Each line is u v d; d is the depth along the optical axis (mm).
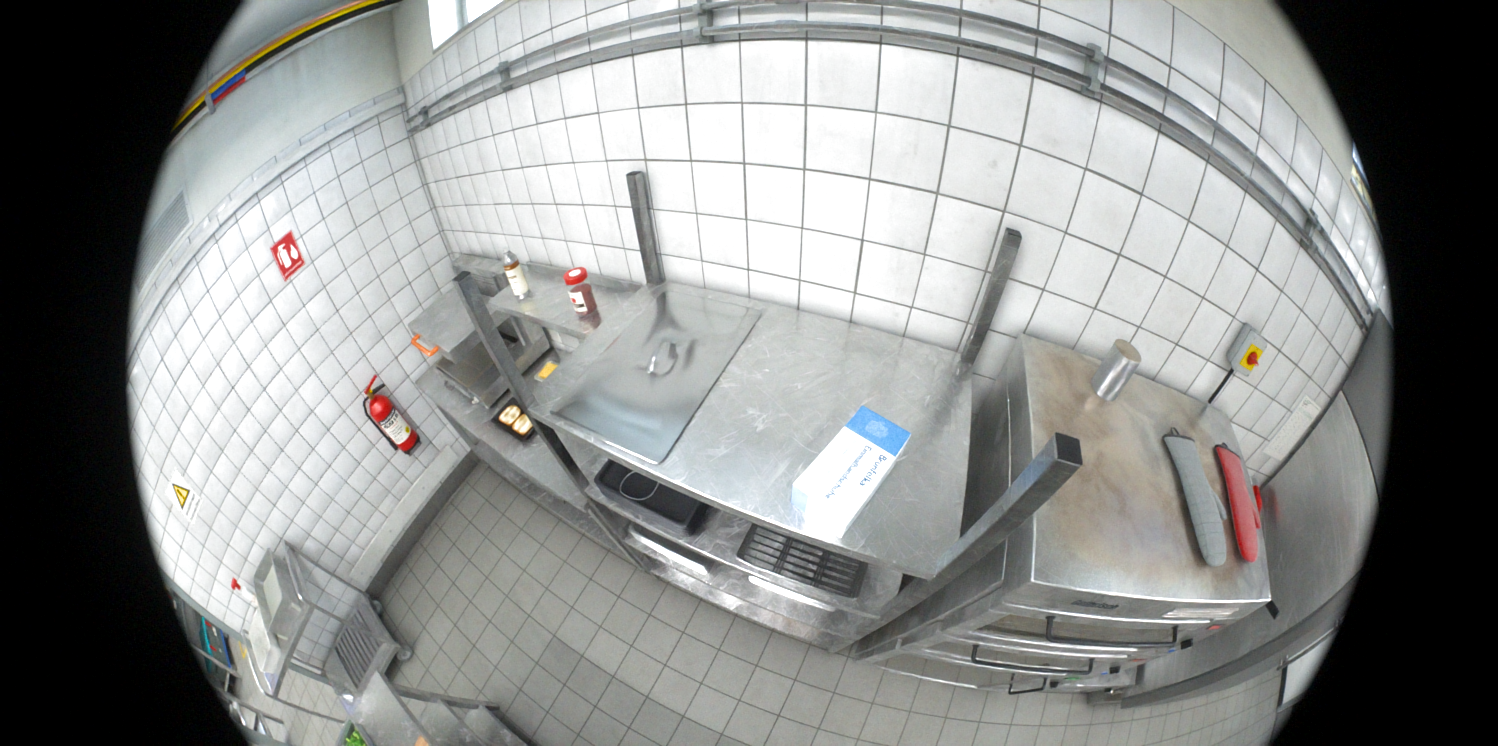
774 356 939
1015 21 409
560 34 733
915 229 801
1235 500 362
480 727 953
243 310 569
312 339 1018
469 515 2009
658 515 964
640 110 849
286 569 692
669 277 1214
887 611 768
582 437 769
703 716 1315
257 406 700
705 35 627
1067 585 394
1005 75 495
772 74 684
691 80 751
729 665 1512
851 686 1408
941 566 536
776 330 1010
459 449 2120
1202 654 482
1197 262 469
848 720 1280
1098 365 723
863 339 980
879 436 678
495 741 921
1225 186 325
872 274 925
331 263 1043
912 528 614
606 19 679
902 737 1178
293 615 546
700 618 1688
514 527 1990
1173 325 587
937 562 564
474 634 1455
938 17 474
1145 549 394
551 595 1712
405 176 1301
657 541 1312
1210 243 422
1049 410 636
